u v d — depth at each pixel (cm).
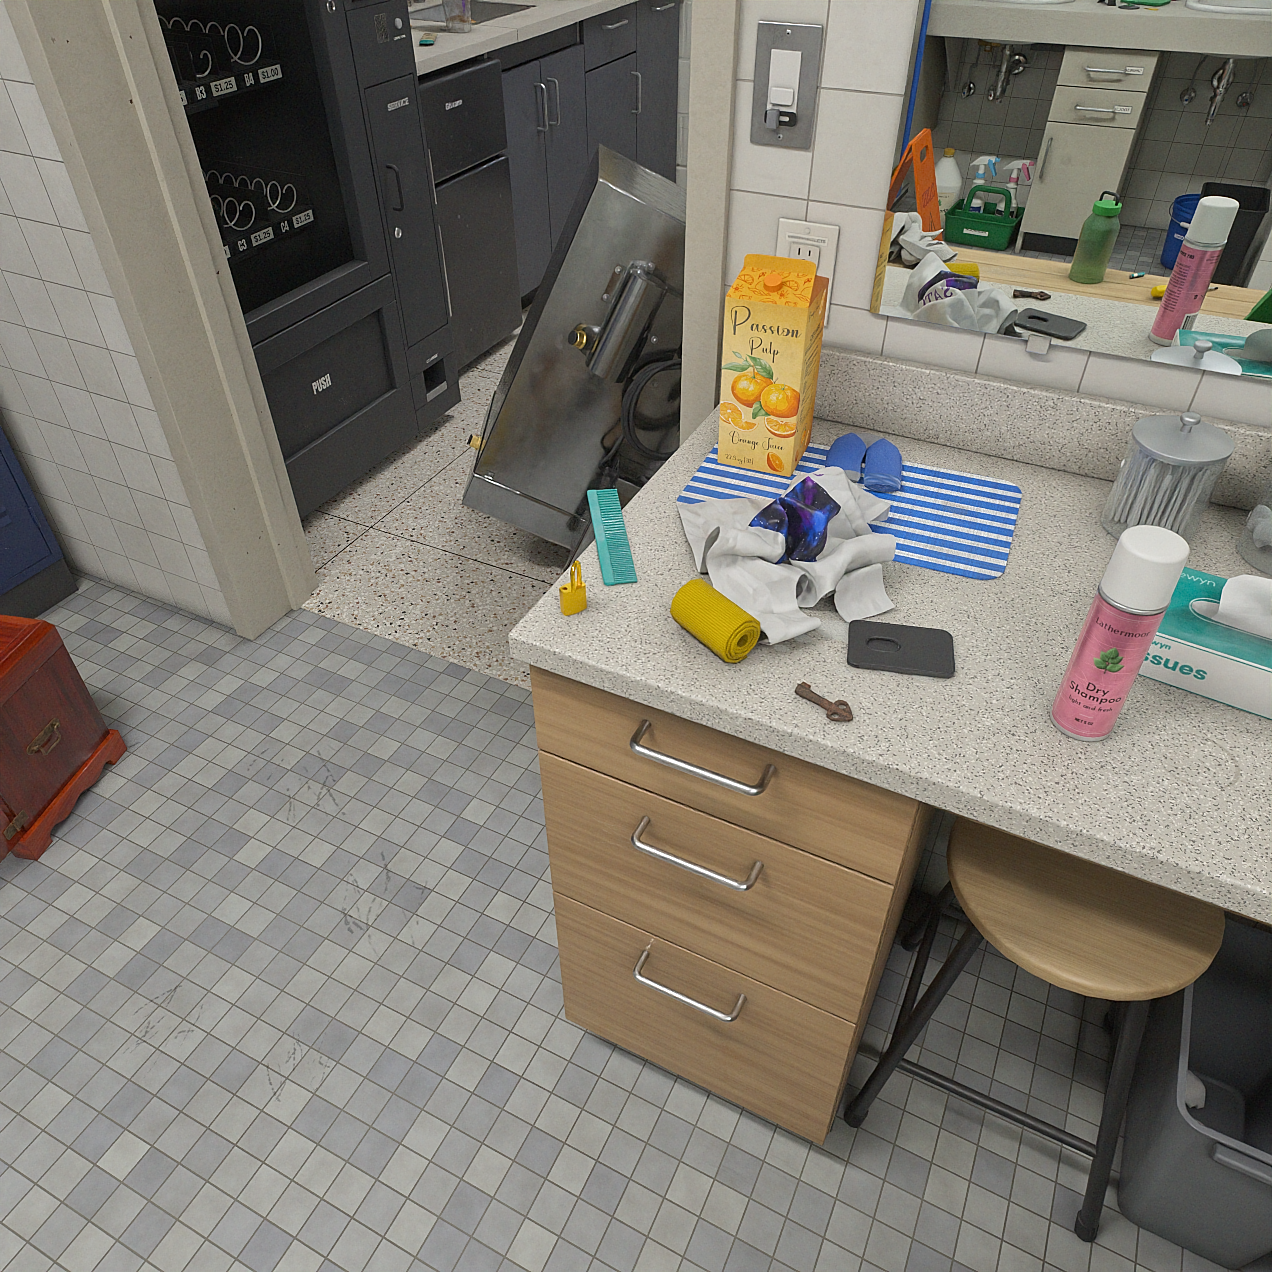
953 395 113.9
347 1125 142.1
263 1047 151.0
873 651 89.2
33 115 158.1
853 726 82.9
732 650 87.1
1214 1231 123.4
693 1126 141.5
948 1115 142.6
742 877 102.1
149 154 167.0
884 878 91.8
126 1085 147.0
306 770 193.6
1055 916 110.1
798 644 90.9
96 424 202.3
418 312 269.6
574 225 195.7
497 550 249.5
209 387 191.8
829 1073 117.7
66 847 180.1
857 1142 139.8
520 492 213.0
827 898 97.6
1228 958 132.9
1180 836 74.0
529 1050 150.2
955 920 166.9
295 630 226.1
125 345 182.4
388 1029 153.0
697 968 117.3
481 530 256.3
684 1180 136.2
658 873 109.0
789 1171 137.0
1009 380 111.4
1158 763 79.6
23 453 222.5
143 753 197.4
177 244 176.6
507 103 309.1
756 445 111.8
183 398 187.1
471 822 183.4
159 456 198.8
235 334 193.7
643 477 204.5
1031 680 87.0
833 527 97.1
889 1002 155.7
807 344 103.5
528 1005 155.7
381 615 229.4
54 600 233.2
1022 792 77.3
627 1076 147.0
